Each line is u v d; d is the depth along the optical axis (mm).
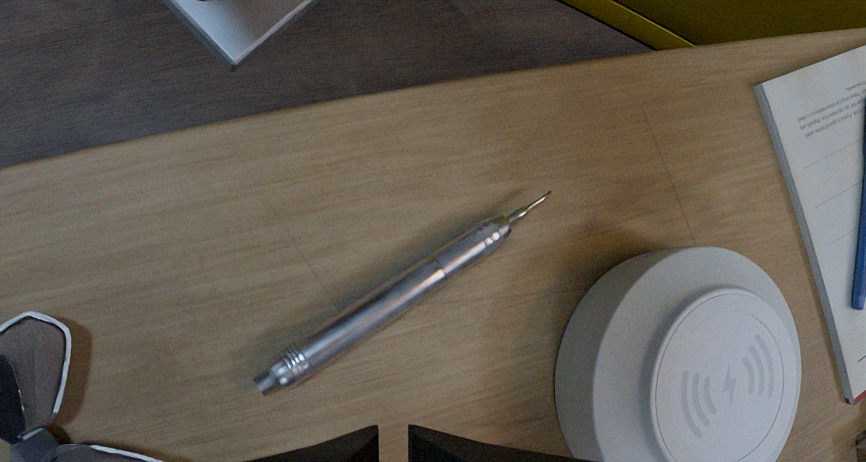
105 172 268
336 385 290
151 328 268
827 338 384
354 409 291
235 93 1013
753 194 374
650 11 1140
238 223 283
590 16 1229
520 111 330
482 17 1157
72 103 934
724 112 372
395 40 1103
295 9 285
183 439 267
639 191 348
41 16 928
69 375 255
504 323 317
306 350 271
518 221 324
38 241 256
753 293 301
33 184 258
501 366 314
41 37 926
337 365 291
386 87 1090
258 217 286
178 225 275
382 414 295
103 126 946
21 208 255
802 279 381
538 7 1195
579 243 333
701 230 359
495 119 325
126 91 961
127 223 269
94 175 266
